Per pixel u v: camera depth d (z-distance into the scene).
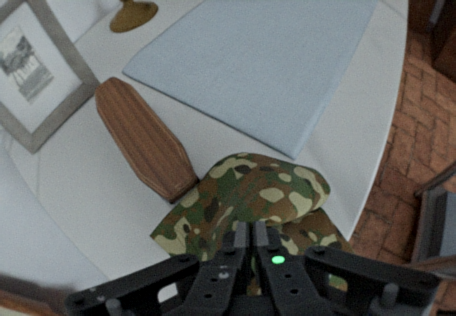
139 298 0.076
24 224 0.434
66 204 0.245
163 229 0.213
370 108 0.259
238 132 0.261
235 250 0.106
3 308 0.268
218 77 0.284
